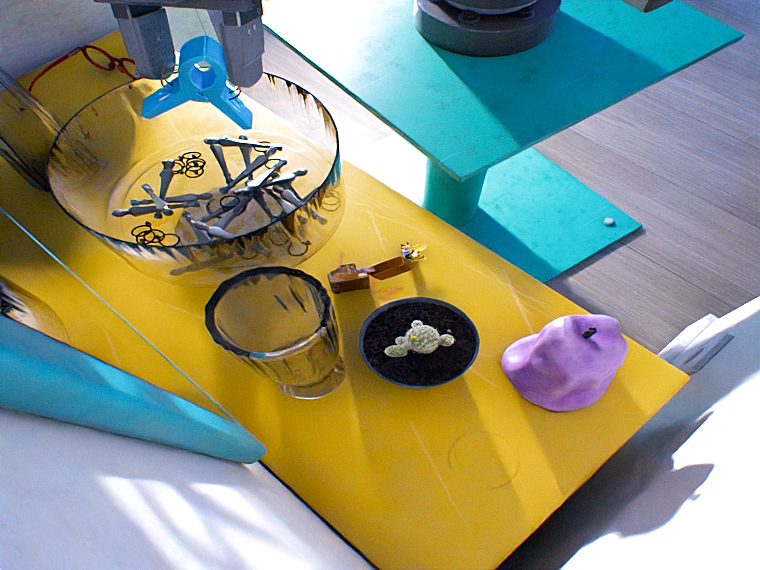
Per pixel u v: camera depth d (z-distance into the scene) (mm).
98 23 822
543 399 516
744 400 505
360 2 803
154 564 159
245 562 225
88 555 135
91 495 168
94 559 136
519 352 547
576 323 474
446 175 1074
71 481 166
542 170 1339
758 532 295
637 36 755
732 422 478
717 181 1327
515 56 741
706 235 1255
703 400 612
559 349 458
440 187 1122
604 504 551
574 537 530
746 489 349
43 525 132
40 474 155
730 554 297
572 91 708
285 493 482
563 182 1320
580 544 499
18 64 792
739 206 1291
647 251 1239
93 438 218
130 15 367
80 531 143
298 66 1550
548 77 721
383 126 1436
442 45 744
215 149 623
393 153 1375
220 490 304
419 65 737
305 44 763
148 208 581
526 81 719
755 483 347
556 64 732
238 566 214
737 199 1300
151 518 189
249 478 410
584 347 457
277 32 776
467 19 708
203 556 195
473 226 1266
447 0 708
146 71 396
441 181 1100
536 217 1274
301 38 769
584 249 1230
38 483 149
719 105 1443
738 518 324
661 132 1404
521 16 710
